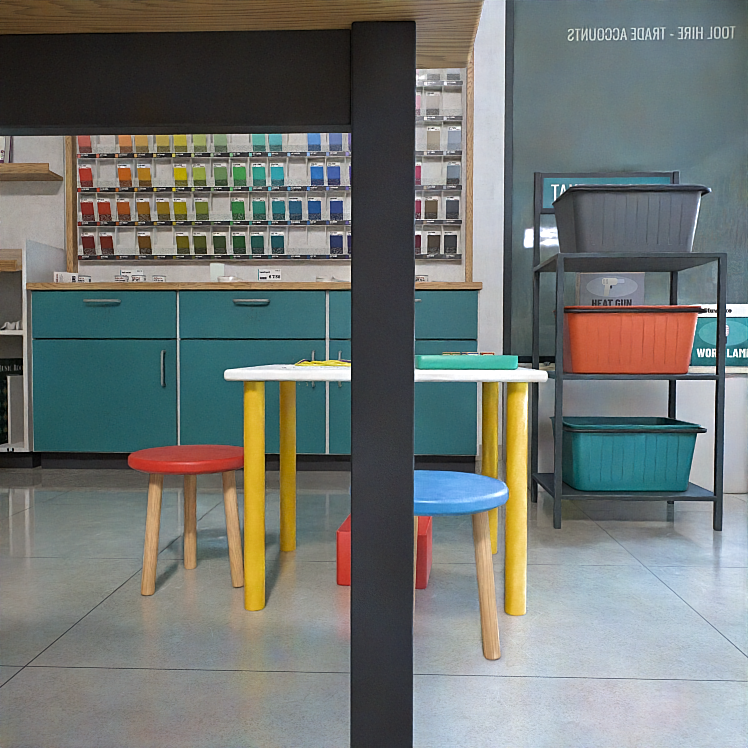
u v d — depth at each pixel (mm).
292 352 2969
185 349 2987
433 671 1148
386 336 443
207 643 1255
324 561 1745
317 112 450
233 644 1251
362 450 446
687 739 949
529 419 2670
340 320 2957
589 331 2095
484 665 1170
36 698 1056
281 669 1154
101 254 3361
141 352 2995
